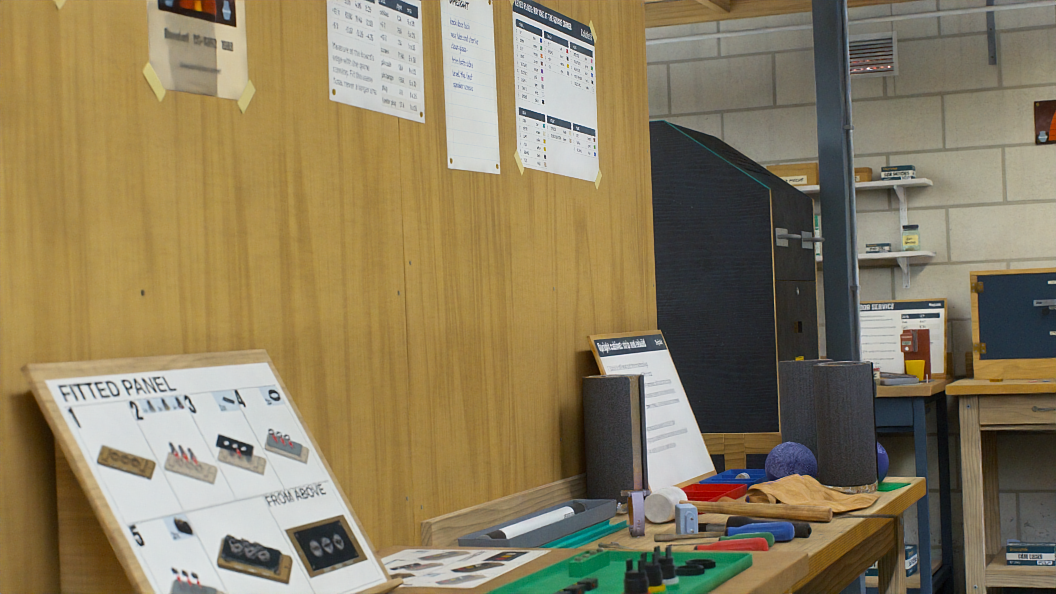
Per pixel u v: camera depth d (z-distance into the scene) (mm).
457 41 2697
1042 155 6594
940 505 6719
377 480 2381
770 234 4734
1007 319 6395
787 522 2561
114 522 1611
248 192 2090
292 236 2186
